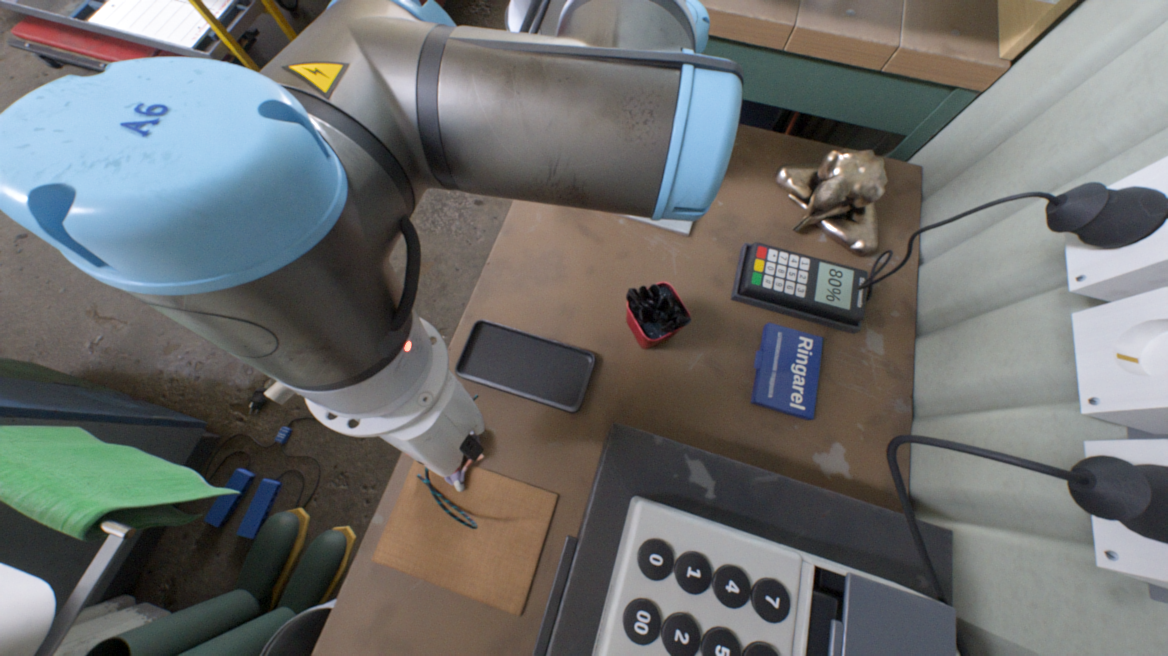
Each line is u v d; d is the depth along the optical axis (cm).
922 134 60.4
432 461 23.4
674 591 30.3
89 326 130.9
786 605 29.7
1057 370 34.6
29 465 54.6
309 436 119.5
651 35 13.9
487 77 13.4
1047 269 38.3
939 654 27.8
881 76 55.1
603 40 13.7
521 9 35.0
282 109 9.8
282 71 12.4
